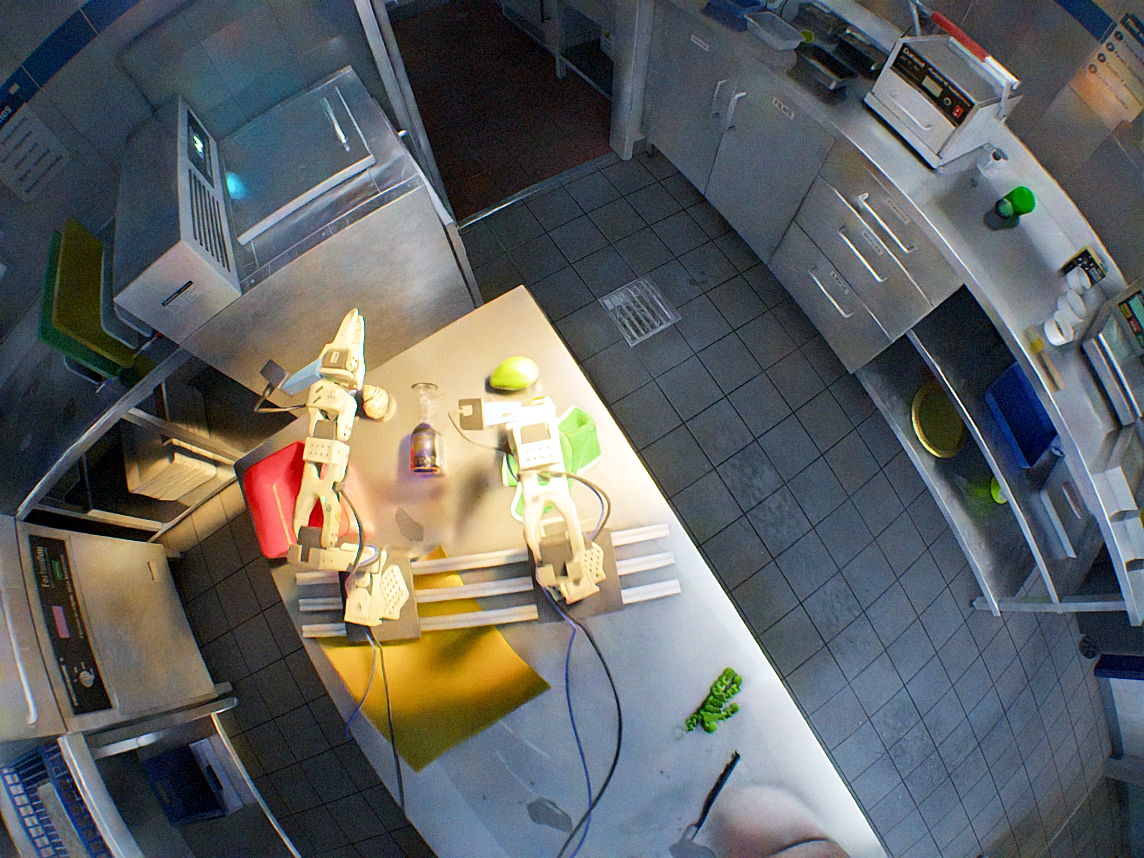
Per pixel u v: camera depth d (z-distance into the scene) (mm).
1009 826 1158
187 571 1608
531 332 899
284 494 811
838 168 1193
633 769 676
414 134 1422
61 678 699
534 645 742
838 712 1449
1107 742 1191
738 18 1249
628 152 2101
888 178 1036
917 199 1014
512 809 654
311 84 1043
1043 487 1134
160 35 627
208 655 1507
